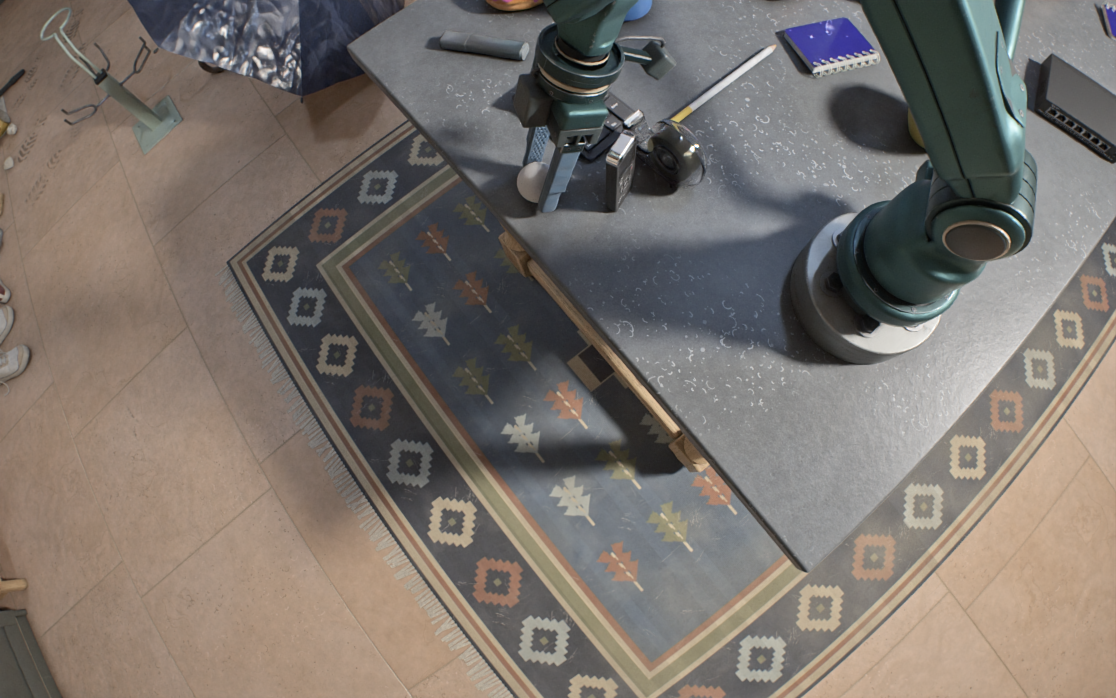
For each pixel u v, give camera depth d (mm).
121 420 1389
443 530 1233
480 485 1250
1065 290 1214
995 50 199
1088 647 991
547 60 361
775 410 478
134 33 1830
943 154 245
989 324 475
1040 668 1001
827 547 445
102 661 1218
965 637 1051
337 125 1548
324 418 1323
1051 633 1018
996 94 198
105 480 1349
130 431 1377
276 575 1244
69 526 1326
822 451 465
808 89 556
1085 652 989
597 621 1153
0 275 1598
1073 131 508
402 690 1153
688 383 492
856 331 441
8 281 1583
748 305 503
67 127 1740
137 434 1372
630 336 507
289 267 1437
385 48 624
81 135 1711
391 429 1301
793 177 531
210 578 1255
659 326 507
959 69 194
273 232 1471
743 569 1150
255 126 1589
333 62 1355
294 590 1231
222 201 1529
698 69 573
